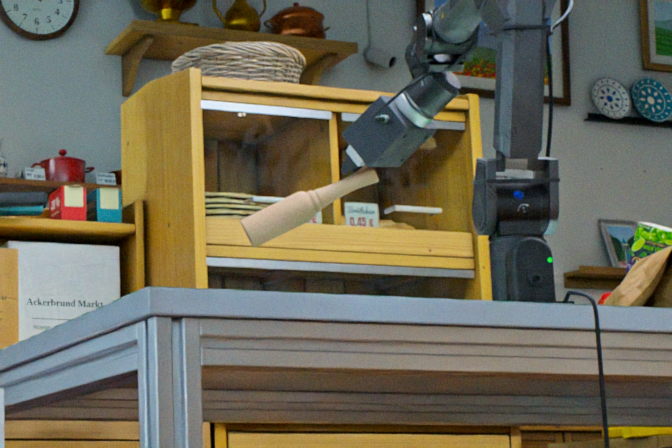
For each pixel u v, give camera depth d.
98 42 5.088
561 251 5.548
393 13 5.500
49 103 4.988
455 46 1.815
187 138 2.552
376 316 1.409
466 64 5.542
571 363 1.481
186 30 4.874
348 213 2.664
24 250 2.686
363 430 2.472
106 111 5.050
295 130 2.793
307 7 5.119
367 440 2.465
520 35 1.529
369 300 1.409
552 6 1.530
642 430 3.646
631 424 2.408
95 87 5.054
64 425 2.306
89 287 2.713
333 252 2.598
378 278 2.948
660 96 5.802
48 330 1.647
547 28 1.530
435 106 1.889
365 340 1.413
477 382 2.102
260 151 2.943
